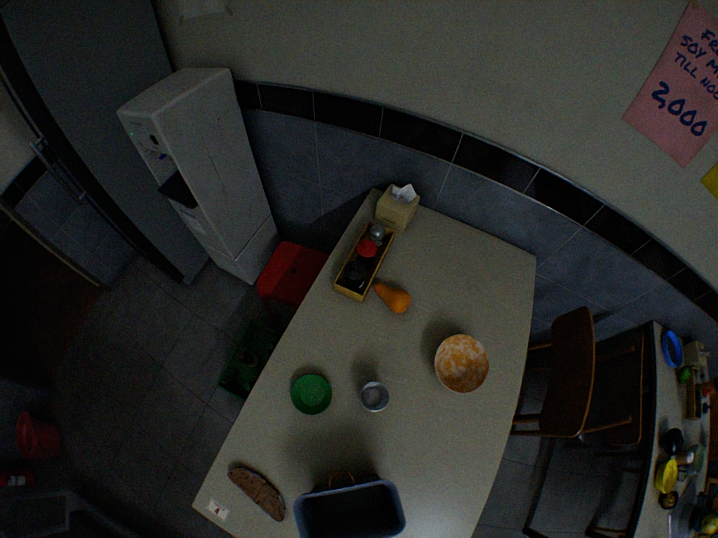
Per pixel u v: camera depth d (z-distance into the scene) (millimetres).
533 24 352
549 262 871
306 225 1433
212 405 1144
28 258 1391
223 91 718
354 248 770
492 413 594
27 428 606
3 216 1317
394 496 389
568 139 518
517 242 878
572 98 435
